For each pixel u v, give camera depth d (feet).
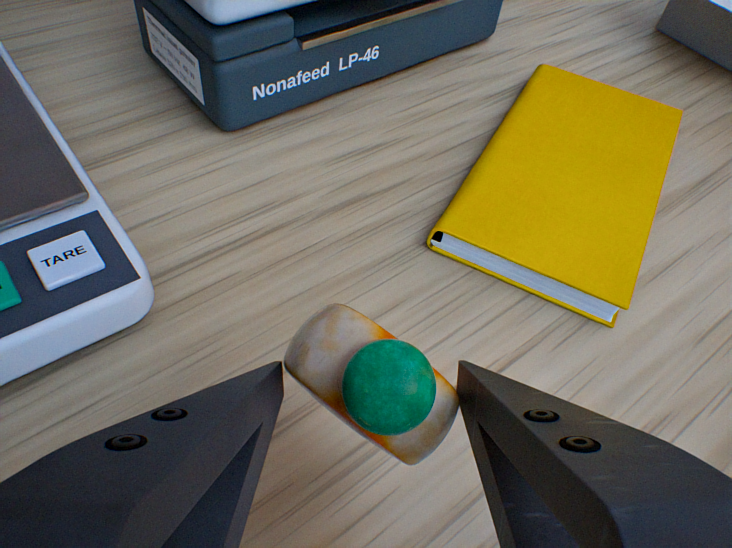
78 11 1.240
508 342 0.805
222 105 0.964
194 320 0.777
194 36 0.914
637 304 0.872
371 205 0.951
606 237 0.885
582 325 0.837
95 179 0.927
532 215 0.900
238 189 0.944
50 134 0.833
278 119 1.071
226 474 0.383
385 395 0.354
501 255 0.841
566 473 0.268
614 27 1.437
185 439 0.299
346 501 0.647
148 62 1.146
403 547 0.622
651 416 0.753
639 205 0.940
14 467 0.635
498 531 0.378
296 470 0.663
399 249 0.895
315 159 1.010
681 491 0.240
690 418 0.757
